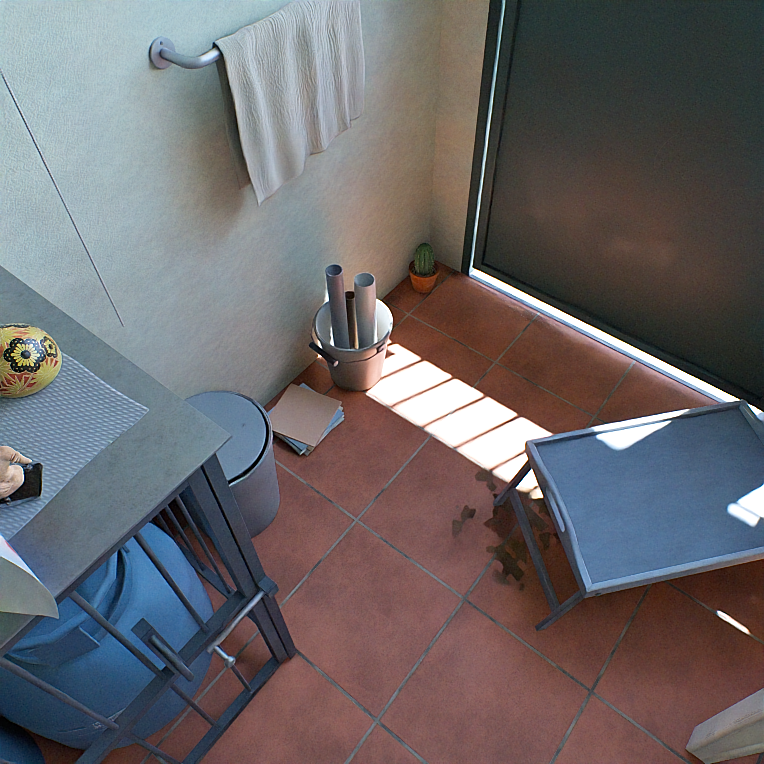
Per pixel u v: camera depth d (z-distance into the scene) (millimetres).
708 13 1173
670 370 1773
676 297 1599
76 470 671
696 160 1355
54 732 1005
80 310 1093
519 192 1695
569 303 1834
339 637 1352
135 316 1198
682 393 1727
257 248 1379
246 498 1331
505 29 1420
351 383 1702
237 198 1259
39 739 1242
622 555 1220
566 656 1325
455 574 1432
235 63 991
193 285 1280
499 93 1530
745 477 1318
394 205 1742
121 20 907
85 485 662
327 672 1310
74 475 669
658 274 1589
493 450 1625
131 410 716
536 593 1404
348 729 1247
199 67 959
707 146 1323
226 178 1210
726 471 1327
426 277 1897
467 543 1475
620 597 1397
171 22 969
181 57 953
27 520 637
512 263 1873
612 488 1305
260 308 1491
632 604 1388
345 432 1662
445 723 1252
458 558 1454
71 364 757
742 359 1594
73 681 970
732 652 1326
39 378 717
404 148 1644
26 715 979
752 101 1219
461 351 1823
